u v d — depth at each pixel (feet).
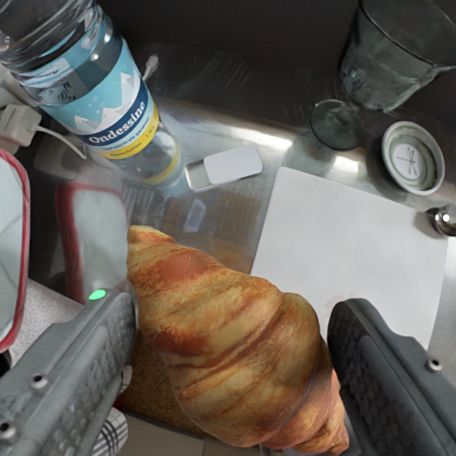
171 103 0.940
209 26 0.857
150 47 1.001
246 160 0.848
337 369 0.246
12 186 0.688
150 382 3.443
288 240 0.823
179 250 0.290
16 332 0.619
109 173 0.899
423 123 0.899
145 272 0.273
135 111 0.617
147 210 0.869
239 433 0.203
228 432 0.207
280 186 0.854
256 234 0.843
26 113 0.681
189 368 0.245
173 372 0.264
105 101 0.504
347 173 0.869
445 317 0.760
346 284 0.790
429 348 0.743
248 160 0.848
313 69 0.937
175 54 0.986
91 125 0.550
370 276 0.791
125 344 0.256
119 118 0.583
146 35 0.970
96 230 0.863
